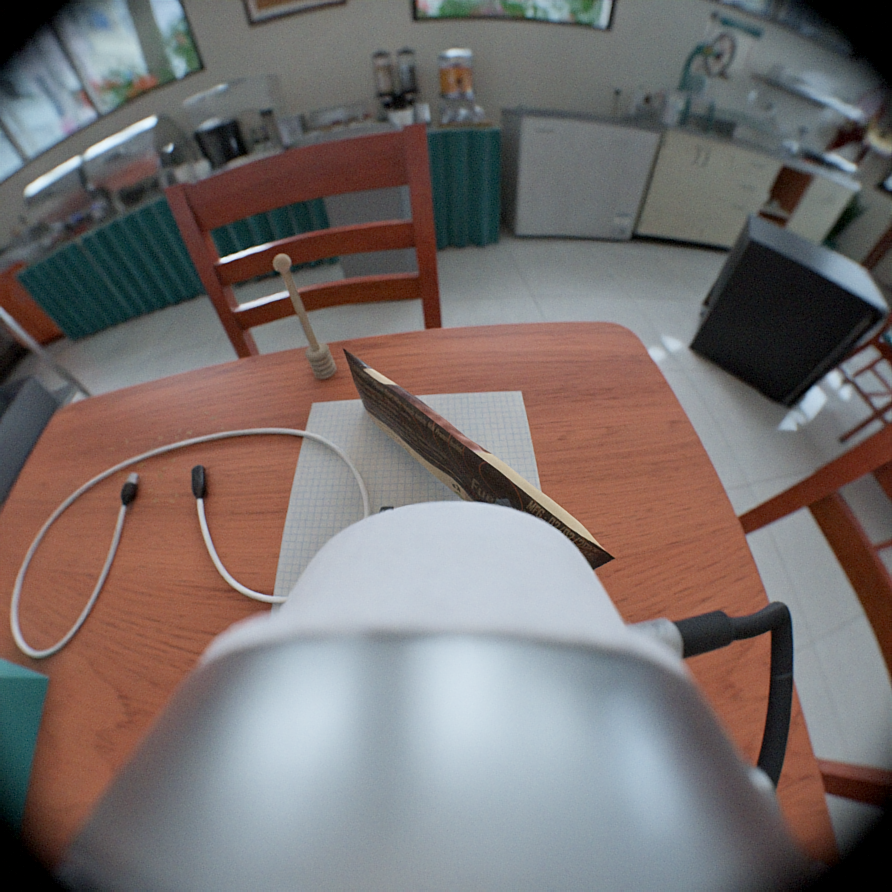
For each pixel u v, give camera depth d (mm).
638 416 228
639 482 199
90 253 1414
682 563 166
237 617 165
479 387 251
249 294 1858
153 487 219
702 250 2029
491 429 229
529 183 1655
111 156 1122
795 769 89
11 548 187
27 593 164
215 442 240
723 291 1028
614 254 1891
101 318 1863
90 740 114
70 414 286
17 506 214
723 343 1168
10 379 1874
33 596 164
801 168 1299
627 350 269
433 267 485
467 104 1613
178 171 1265
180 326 1763
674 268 1810
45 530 197
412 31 1204
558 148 1459
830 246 1906
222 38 1051
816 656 591
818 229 1631
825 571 721
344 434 234
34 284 1419
